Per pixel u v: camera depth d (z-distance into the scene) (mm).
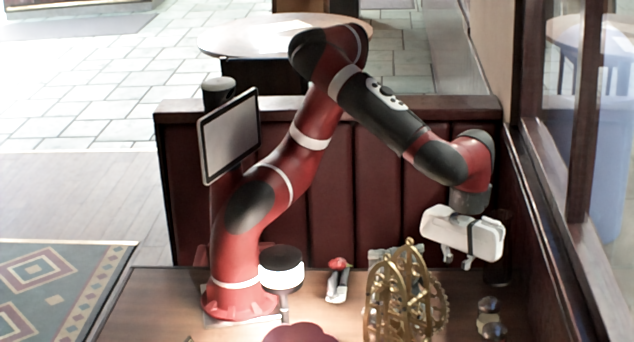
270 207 1891
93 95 6224
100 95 6211
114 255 3849
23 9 9070
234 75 3742
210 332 1983
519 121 2320
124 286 2197
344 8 7507
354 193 2665
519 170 2097
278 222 2701
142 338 1965
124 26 8367
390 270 1638
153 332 1988
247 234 1907
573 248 1609
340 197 2650
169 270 2268
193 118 2583
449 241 1768
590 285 1465
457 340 1904
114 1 8943
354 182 2648
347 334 1953
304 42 1685
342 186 2635
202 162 1788
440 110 2499
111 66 6964
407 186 2617
